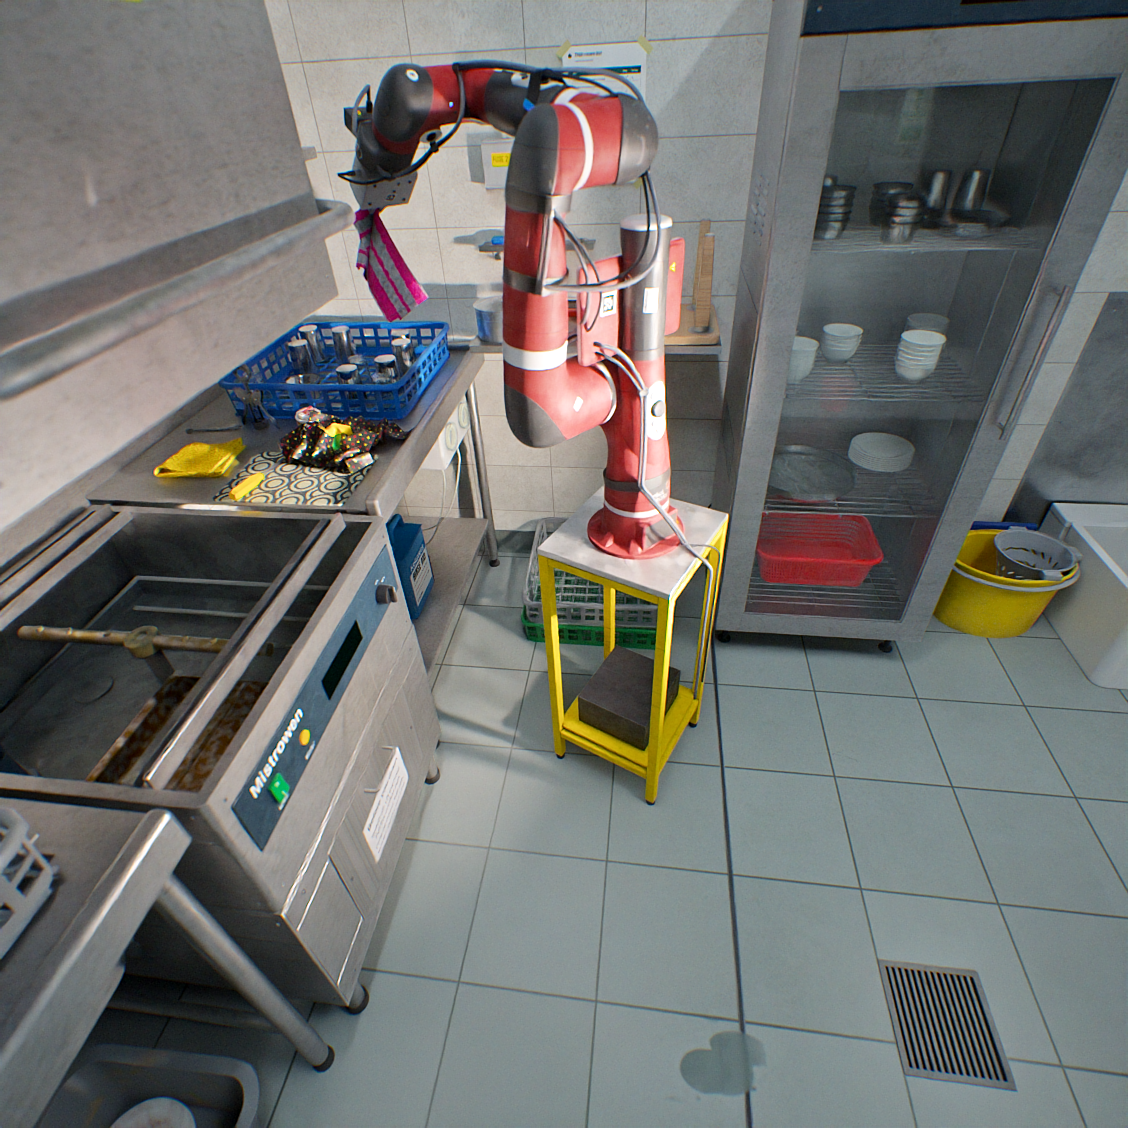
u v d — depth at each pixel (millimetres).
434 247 1897
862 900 1457
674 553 1299
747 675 2004
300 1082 1238
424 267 1936
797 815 1627
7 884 641
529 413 1067
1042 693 1897
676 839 1592
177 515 1320
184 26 665
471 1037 1284
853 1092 1189
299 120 1738
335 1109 1204
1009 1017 1269
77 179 552
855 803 1646
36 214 517
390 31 1590
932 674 1974
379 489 1307
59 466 547
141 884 707
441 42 1591
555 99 961
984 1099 1172
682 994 1326
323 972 1103
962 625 2095
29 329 515
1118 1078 1187
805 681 1974
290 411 1640
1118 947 1358
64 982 615
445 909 1483
